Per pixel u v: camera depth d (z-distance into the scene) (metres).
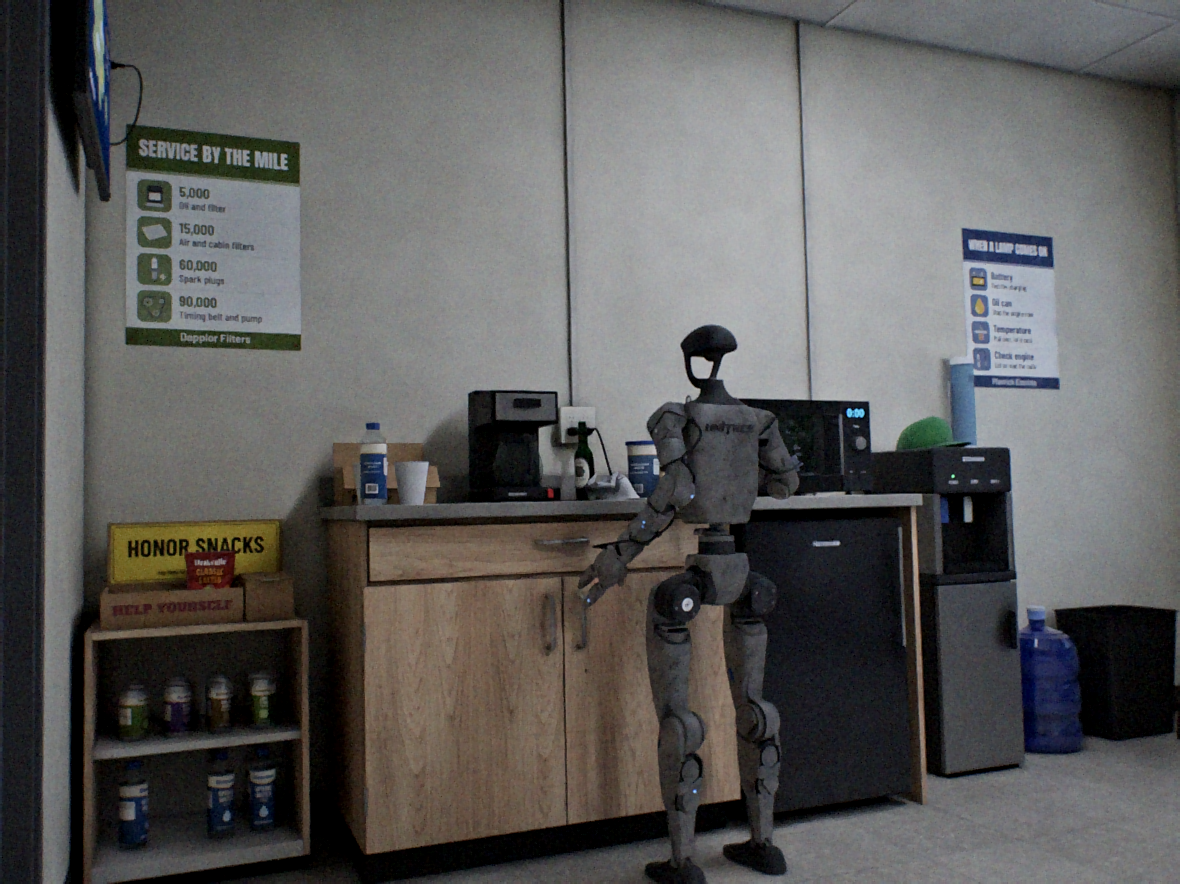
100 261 2.758
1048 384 4.011
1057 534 3.984
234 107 2.913
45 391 1.775
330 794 2.882
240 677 2.820
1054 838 2.648
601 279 3.314
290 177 2.959
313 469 2.935
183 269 2.834
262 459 2.884
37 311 1.749
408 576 2.443
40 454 1.737
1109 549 4.082
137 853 2.432
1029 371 3.978
